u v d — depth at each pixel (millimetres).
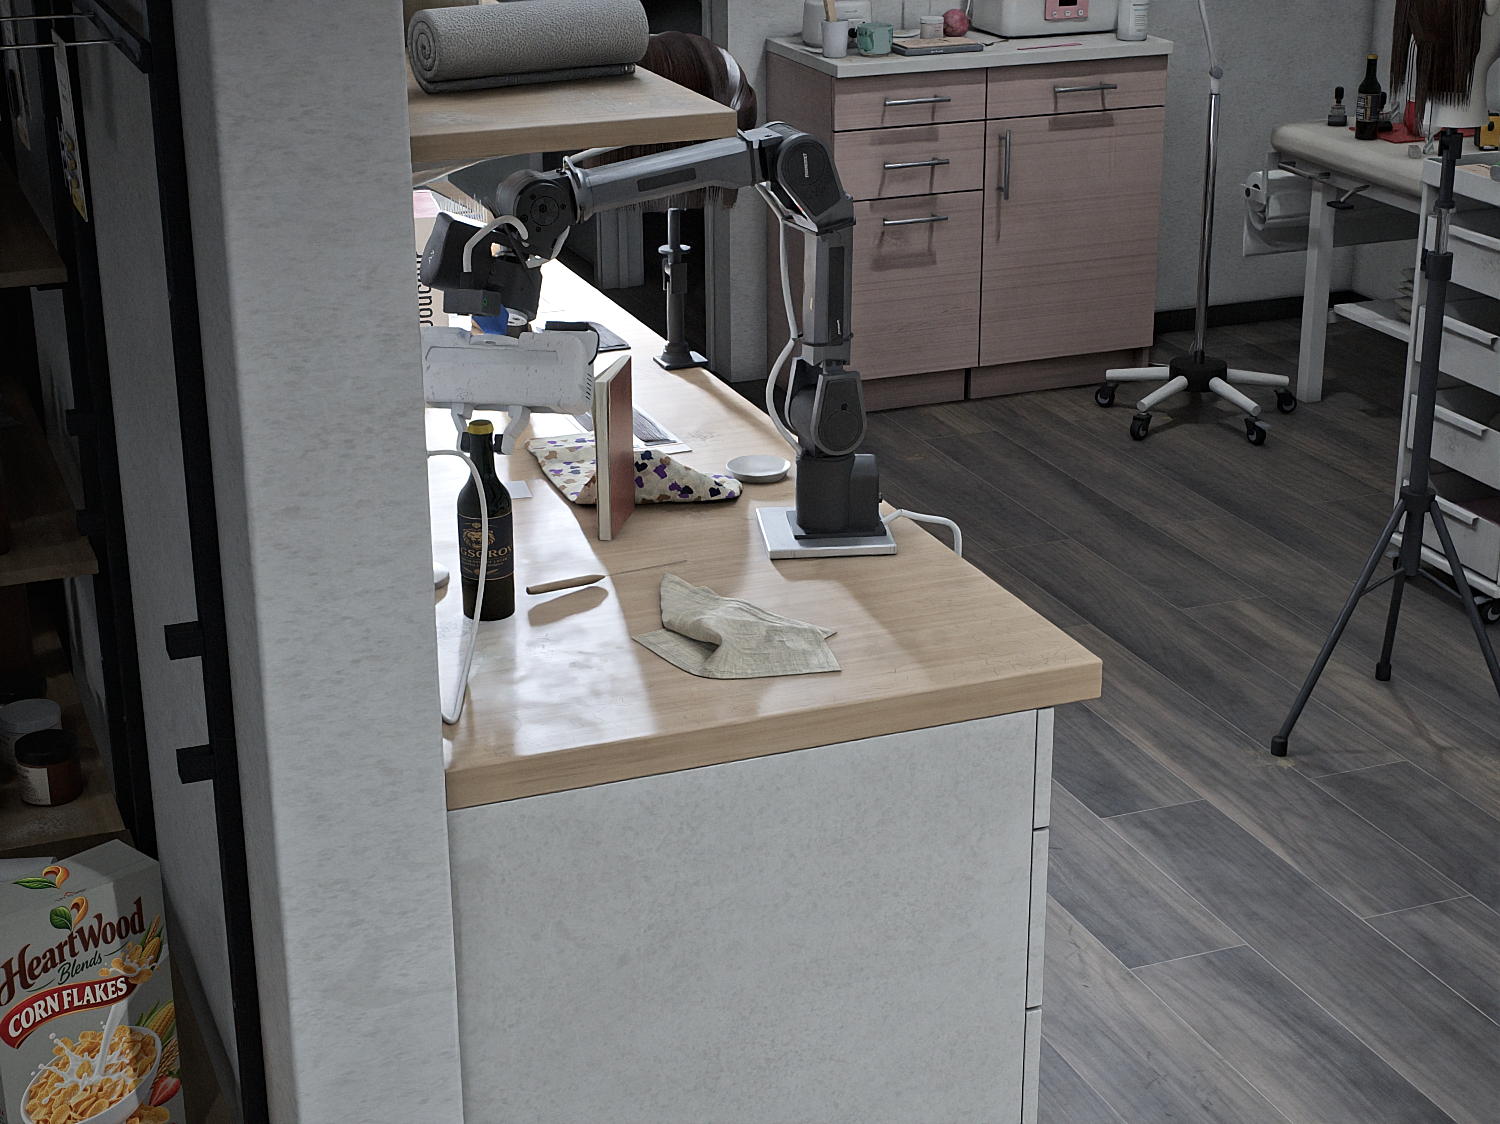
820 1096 2396
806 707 2249
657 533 2688
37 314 3527
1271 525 5360
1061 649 2375
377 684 2056
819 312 2566
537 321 3524
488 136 1958
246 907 2261
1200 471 5708
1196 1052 3369
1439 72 3900
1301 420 6075
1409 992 3515
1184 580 5051
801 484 2637
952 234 6019
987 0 6140
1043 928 2433
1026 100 5974
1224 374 6020
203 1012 2742
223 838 2230
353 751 2068
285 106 1871
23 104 2347
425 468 2010
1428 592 4982
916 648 2379
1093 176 6112
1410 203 5711
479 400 2408
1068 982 3546
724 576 2564
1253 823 4017
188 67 1940
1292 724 4247
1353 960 3601
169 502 2416
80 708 3437
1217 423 6055
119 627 2859
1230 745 4300
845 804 2295
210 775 2208
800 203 2494
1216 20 6590
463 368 2421
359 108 1892
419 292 3281
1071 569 5113
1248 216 6348
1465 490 5082
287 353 1934
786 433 2626
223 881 2262
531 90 2125
